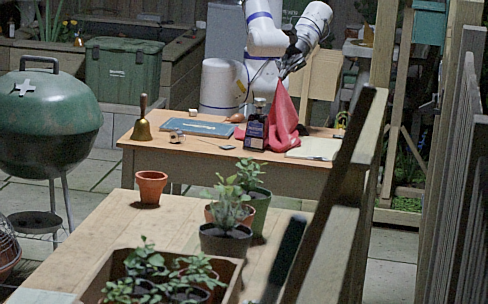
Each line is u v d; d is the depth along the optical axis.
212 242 2.781
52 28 7.709
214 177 3.992
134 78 6.530
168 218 3.254
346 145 1.948
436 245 4.346
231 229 2.819
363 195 2.958
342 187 2.883
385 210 5.654
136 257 2.623
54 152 4.210
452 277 2.770
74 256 2.934
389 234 5.514
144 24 7.921
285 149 3.991
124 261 2.624
